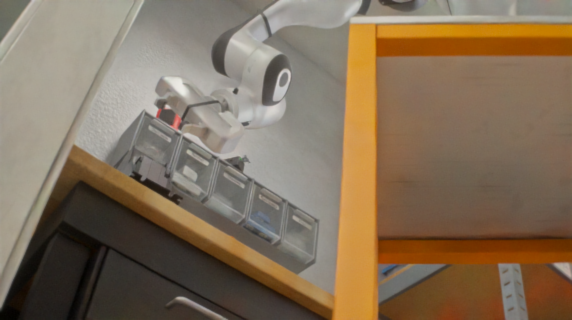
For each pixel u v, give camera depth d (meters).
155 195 1.060
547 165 0.972
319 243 2.173
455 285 1.998
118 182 1.024
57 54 0.913
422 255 1.094
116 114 1.890
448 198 1.041
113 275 0.957
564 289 1.968
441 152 0.976
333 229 2.260
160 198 1.064
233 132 1.238
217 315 0.995
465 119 0.929
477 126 0.936
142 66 2.072
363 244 0.582
